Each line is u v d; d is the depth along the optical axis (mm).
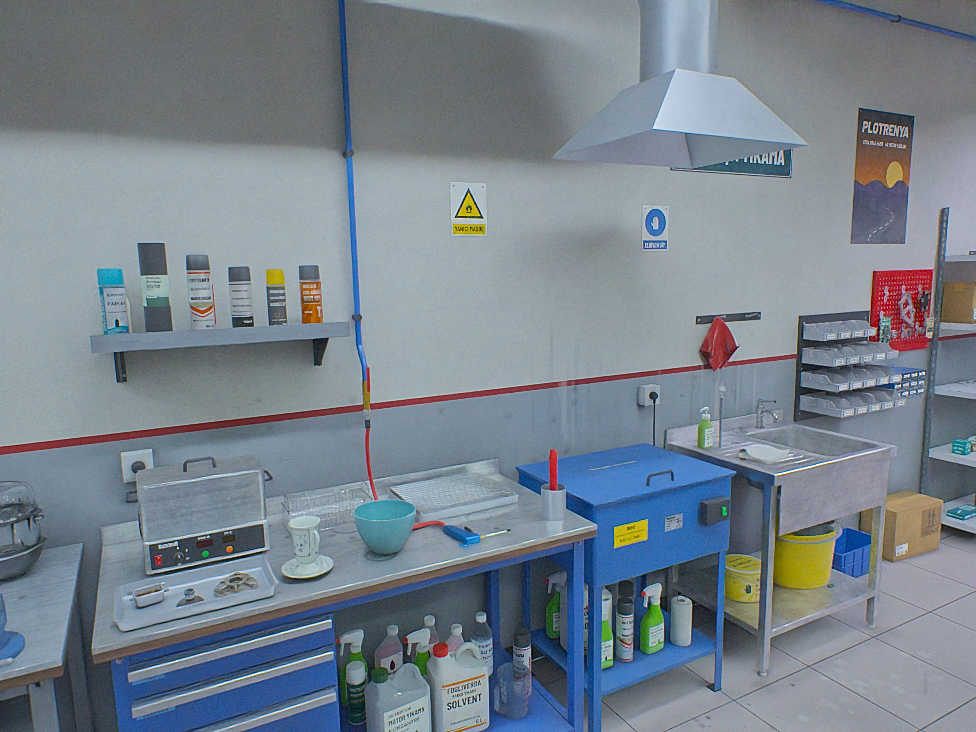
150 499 1767
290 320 2213
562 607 2603
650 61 2154
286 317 2040
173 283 2034
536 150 2573
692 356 3101
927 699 2559
